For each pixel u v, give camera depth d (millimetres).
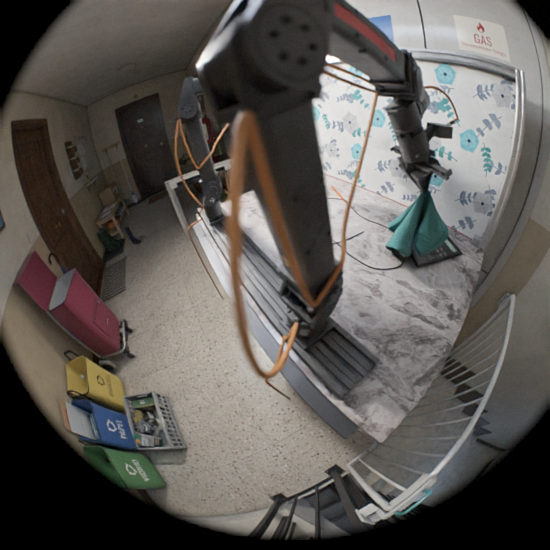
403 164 342
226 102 117
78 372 443
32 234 490
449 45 307
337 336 297
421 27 336
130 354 894
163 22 854
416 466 335
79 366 468
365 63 158
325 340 294
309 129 124
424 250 380
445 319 299
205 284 1592
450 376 763
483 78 236
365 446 505
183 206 2929
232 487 273
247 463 452
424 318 317
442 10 218
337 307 378
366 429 170
